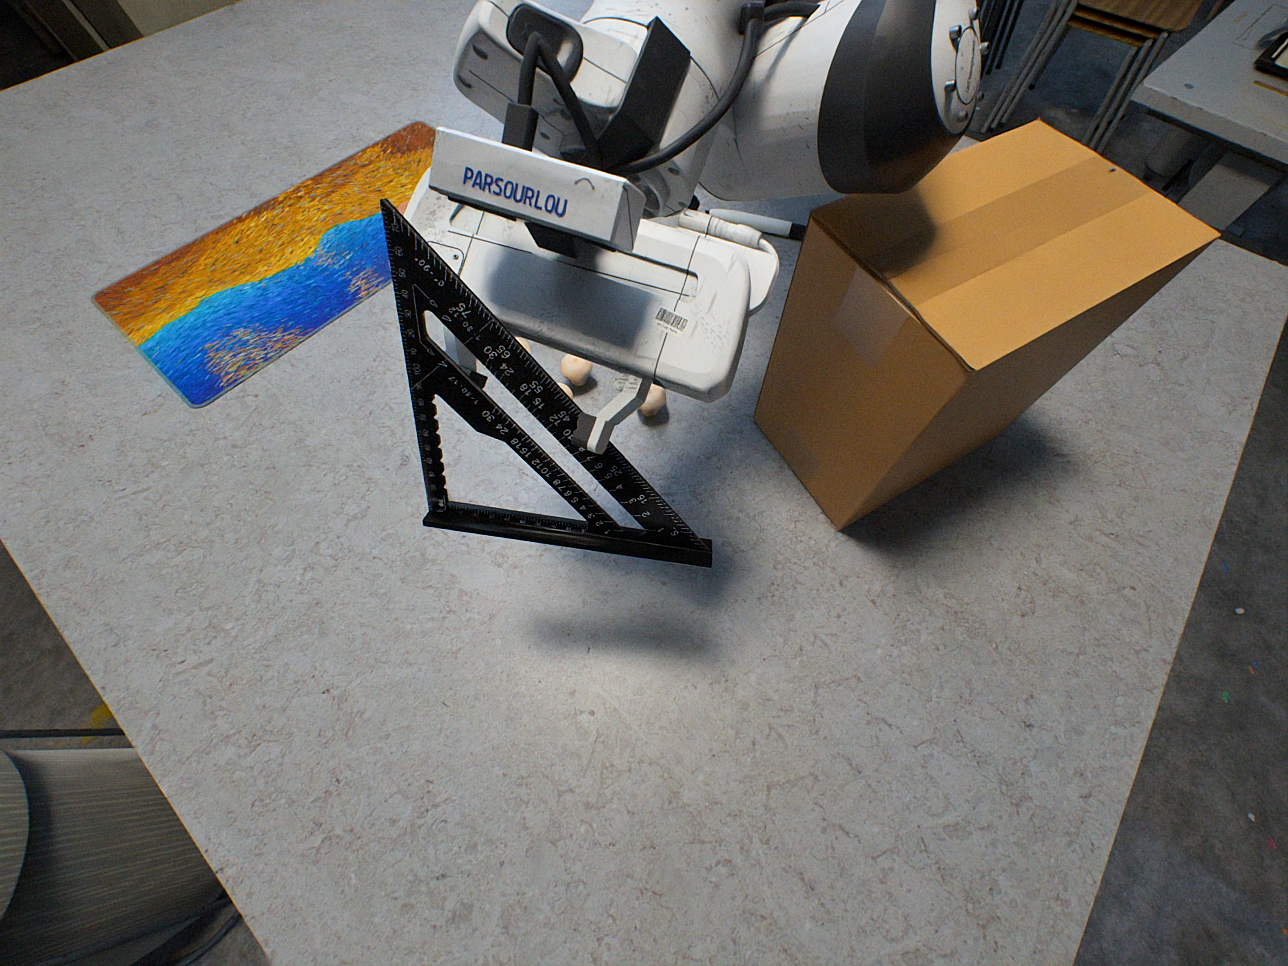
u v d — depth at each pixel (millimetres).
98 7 1487
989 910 390
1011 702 458
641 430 587
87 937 811
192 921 1047
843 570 513
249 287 684
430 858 402
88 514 533
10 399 599
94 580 502
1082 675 469
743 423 593
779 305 679
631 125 235
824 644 480
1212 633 1377
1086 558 521
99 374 617
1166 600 502
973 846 409
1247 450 1644
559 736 442
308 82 923
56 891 761
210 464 562
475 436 581
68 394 603
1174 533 534
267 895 391
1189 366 638
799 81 270
